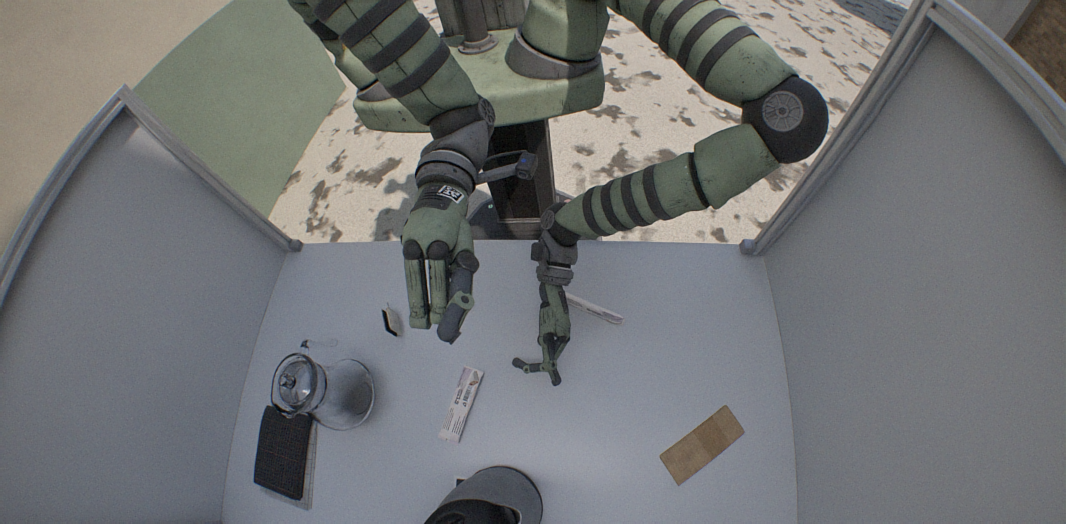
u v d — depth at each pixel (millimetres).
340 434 579
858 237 388
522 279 709
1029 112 107
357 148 2121
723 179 350
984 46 134
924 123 246
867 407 345
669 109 2036
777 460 499
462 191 313
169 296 449
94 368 276
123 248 345
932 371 245
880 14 3340
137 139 346
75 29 438
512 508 358
